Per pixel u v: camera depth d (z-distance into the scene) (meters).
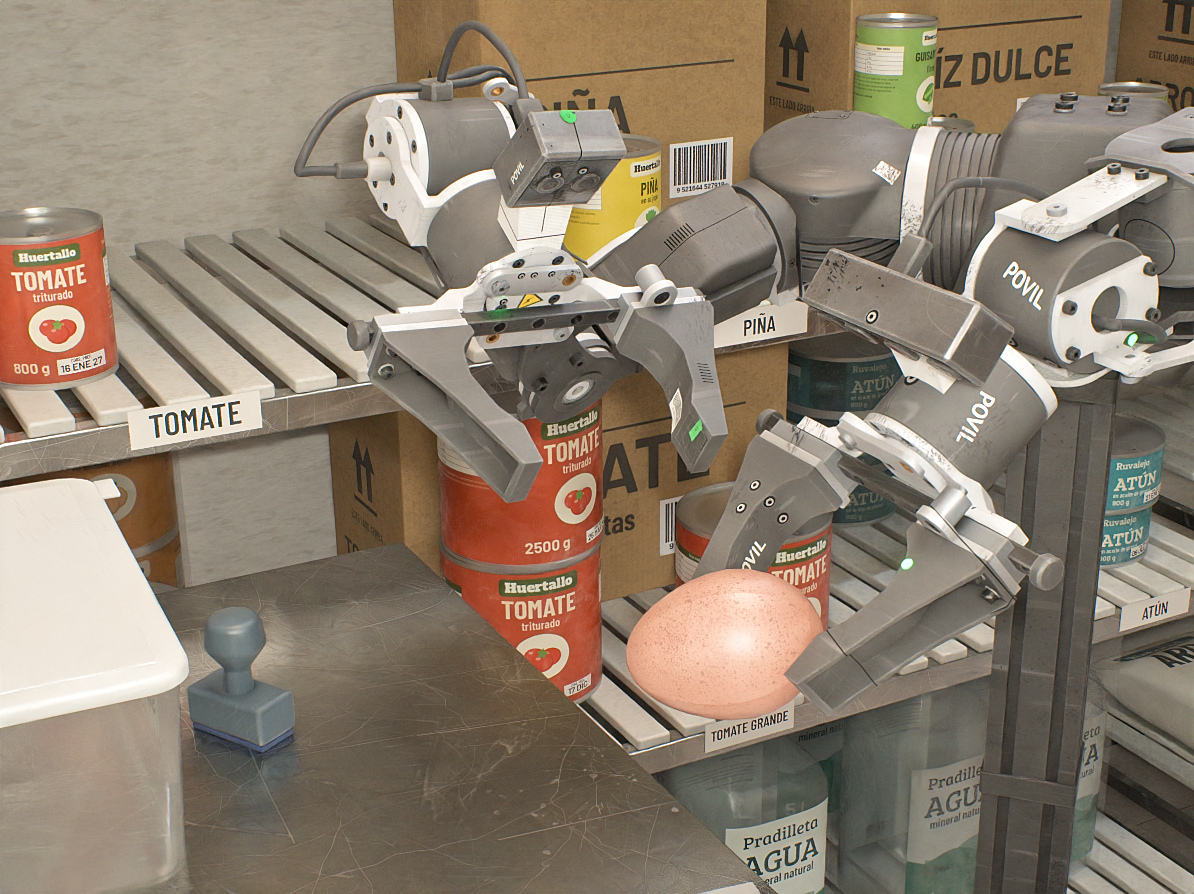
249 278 1.611
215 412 1.309
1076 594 1.118
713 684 0.665
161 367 1.365
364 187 1.879
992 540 0.646
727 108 1.761
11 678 0.867
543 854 0.946
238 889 0.919
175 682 0.877
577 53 1.658
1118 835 2.197
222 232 1.821
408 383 0.745
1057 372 0.728
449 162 0.809
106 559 1.003
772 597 0.670
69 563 0.996
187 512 1.901
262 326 1.466
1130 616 1.874
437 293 1.582
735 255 1.042
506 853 0.948
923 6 1.830
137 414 1.281
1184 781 2.325
